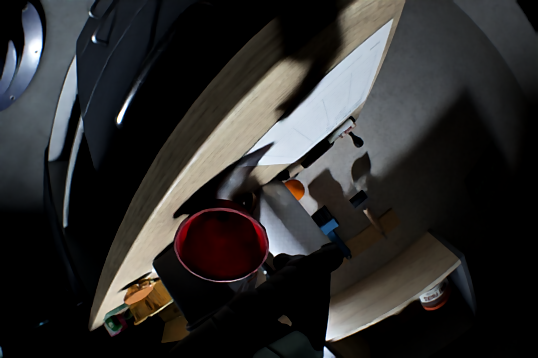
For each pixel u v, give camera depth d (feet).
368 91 0.994
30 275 2.878
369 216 1.899
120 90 0.625
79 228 1.916
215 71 0.446
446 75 1.423
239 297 0.244
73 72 1.350
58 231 1.617
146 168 0.582
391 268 1.848
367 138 2.003
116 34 0.652
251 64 0.326
